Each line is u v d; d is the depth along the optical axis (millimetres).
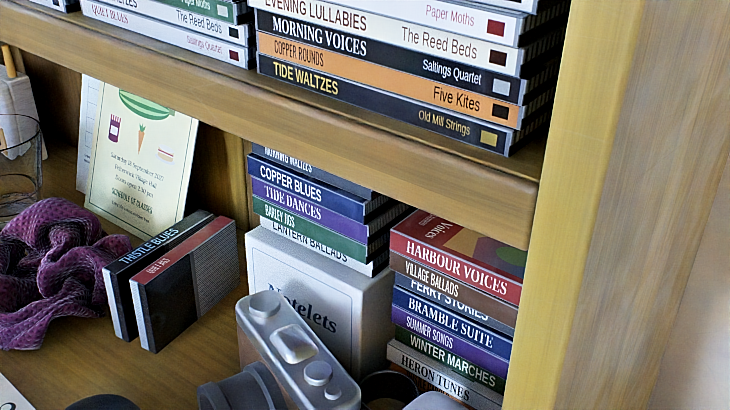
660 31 207
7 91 788
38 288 624
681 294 458
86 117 763
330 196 475
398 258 470
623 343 340
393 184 269
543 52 237
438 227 464
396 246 465
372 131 266
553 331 247
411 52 254
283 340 464
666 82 234
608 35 194
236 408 449
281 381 454
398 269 475
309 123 284
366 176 276
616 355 336
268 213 530
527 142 257
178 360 570
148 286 542
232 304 630
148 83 341
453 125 258
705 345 523
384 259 506
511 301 424
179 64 322
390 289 523
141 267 570
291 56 294
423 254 453
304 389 435
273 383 462
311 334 478
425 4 237
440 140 260
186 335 595
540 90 242
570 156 216
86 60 367
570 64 204
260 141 307
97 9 369
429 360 503
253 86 301
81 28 362
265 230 552
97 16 371
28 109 814
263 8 288
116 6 360
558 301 241
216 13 308
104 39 351
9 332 570
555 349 250
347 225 480
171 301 572
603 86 201
